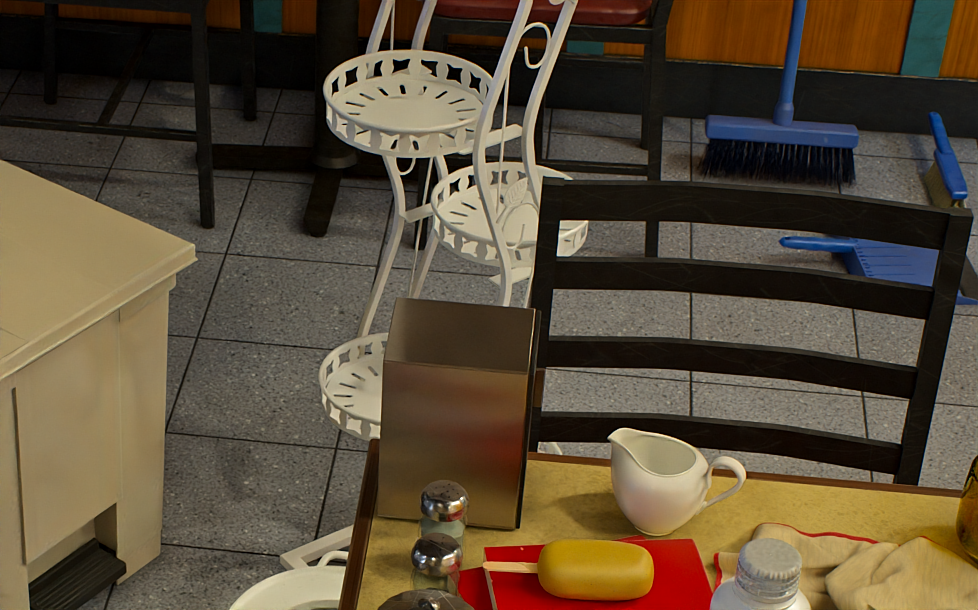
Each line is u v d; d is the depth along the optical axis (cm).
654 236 351.7
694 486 173.3
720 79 391.0
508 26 332.6
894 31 380.4
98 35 407.5
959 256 203.9
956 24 377.6
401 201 258.5
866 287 208.5
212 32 387.4
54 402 257.0
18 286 255.3
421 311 175.5
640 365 217.9
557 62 378.5
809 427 317.3
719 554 173.6
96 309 253.3
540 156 348.6
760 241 360.9
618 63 377.0
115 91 368.7
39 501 263.8
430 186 351.7
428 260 266.8
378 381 265.0
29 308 251.7
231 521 300.1
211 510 302.2
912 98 386.8
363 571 174.7
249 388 326.7
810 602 169.2
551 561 165.4
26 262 259.5
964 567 173.6
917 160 383.4
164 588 288.4
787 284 210.7
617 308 344.3
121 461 274.7
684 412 320.7
